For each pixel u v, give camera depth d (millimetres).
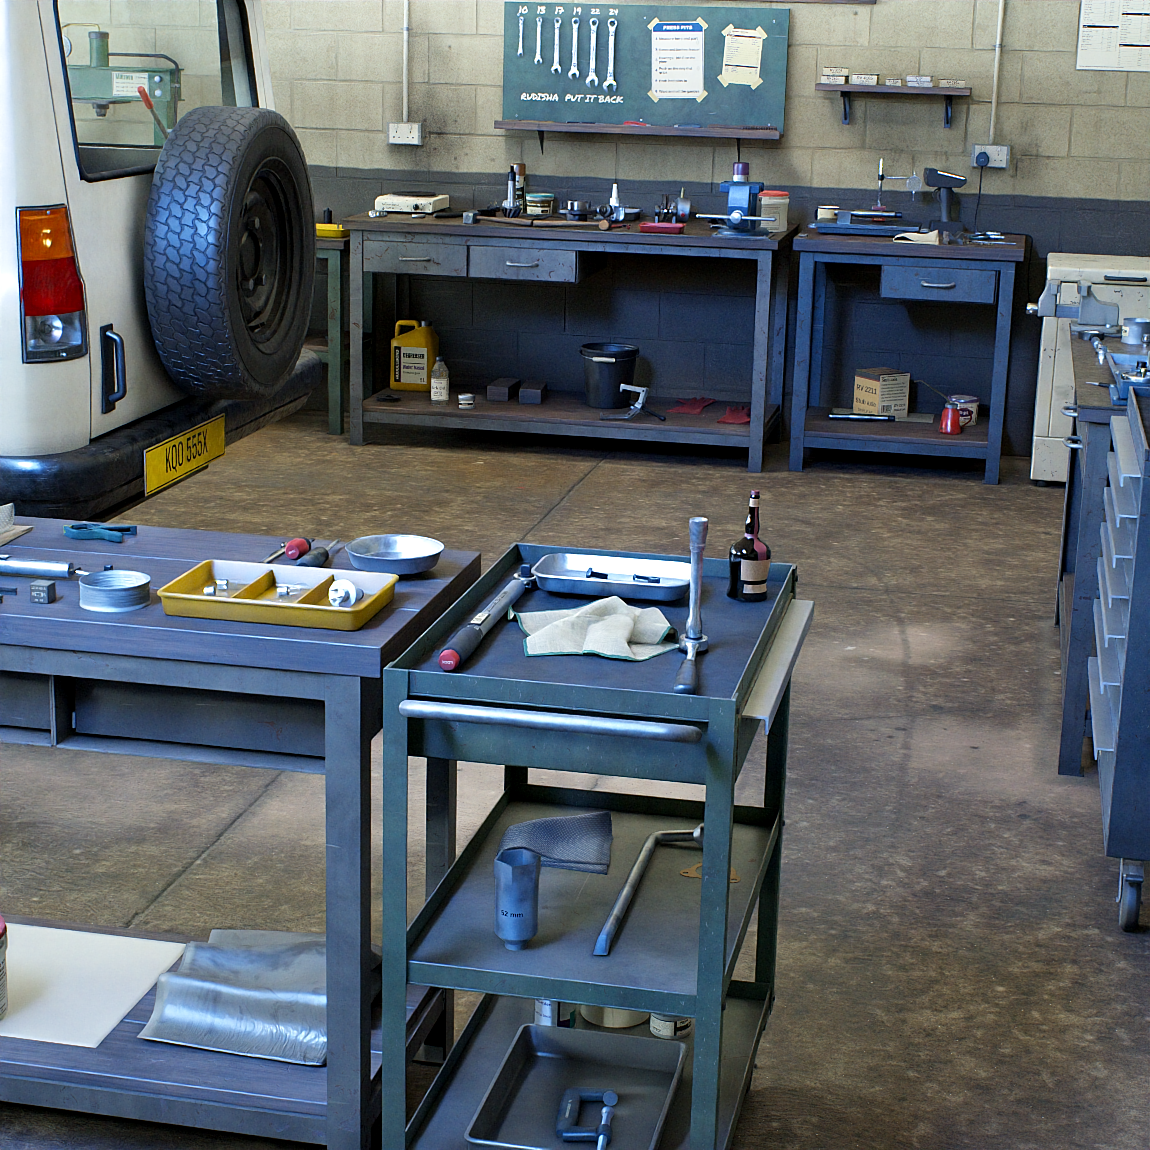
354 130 8867
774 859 3377
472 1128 2924
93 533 3366
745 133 8357
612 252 8763
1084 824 4643
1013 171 8351
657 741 2662
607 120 8595
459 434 8768
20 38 4602
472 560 3306
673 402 8720
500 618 3018
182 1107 3093
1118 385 4803
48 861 4292
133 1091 3114
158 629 2902
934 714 5359
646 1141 2988
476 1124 2945
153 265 5027
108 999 3351
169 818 4536
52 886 4171
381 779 4801
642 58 8505
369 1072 3058
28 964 3465
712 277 8702
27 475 4712
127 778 4765
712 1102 2732
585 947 2904
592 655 2854
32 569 3117
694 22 8427
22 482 4716
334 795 2911
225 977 3298
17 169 4631
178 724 3040
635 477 8036
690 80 8486
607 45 8521
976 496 7868
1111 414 4696
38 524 3457
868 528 7322
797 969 3893
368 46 8763
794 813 4662
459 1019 3664
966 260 7897
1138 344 5641
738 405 8692
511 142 8738
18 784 4710
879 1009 3744
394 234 8249
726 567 3272
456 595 3222
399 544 3274
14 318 4665
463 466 8150
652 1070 3190
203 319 5054
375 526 7161
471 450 8453
